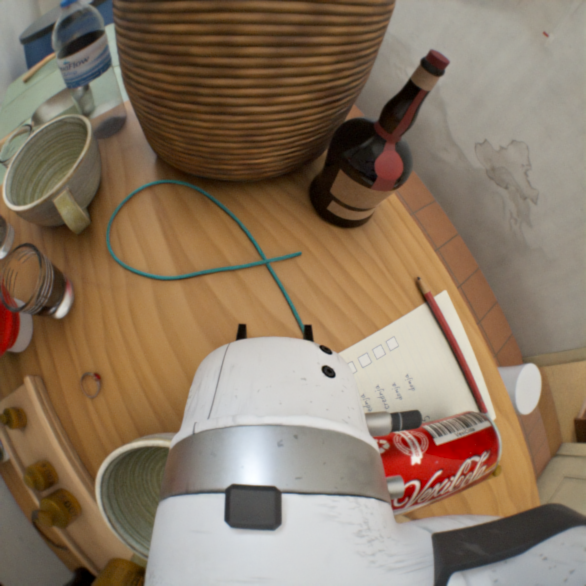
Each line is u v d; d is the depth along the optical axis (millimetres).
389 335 233
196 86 124
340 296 235
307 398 97
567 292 833
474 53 672
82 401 178
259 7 82
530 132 690
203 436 72
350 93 163
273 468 61
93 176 187
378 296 241
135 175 232
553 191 727
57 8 343
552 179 707
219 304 218
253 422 73
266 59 112
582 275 734
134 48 102
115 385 187
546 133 629
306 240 243
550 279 903
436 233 1276
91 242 210
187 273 219
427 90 124
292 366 109
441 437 163
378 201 211
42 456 144
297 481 59
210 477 60
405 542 52
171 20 83
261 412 89
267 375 104
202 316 213
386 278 246
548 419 1144
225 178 214
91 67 146
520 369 868
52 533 124
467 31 619
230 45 100
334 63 126
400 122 149
